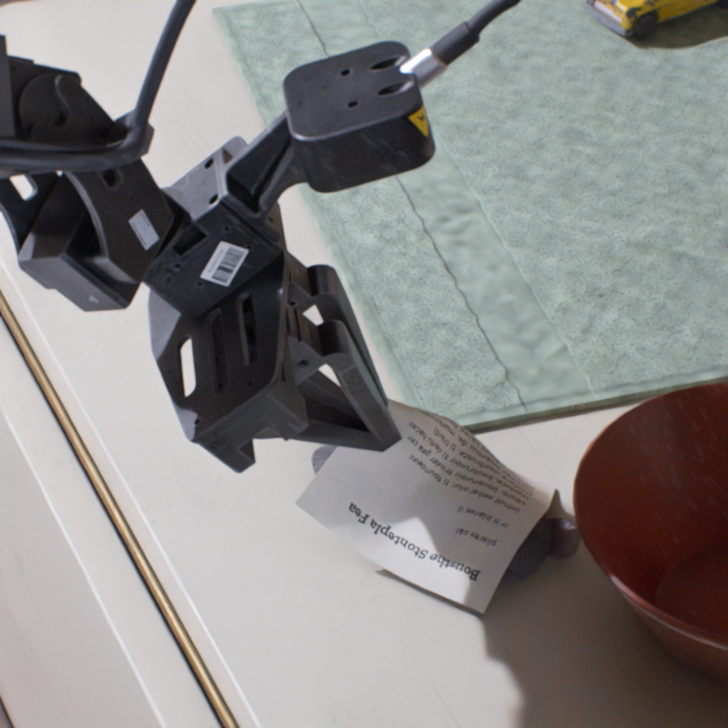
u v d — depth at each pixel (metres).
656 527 0.856
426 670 0.825
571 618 0.846
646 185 1.069
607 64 1.158
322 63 0.763
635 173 1.078
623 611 0.848
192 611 0.853
